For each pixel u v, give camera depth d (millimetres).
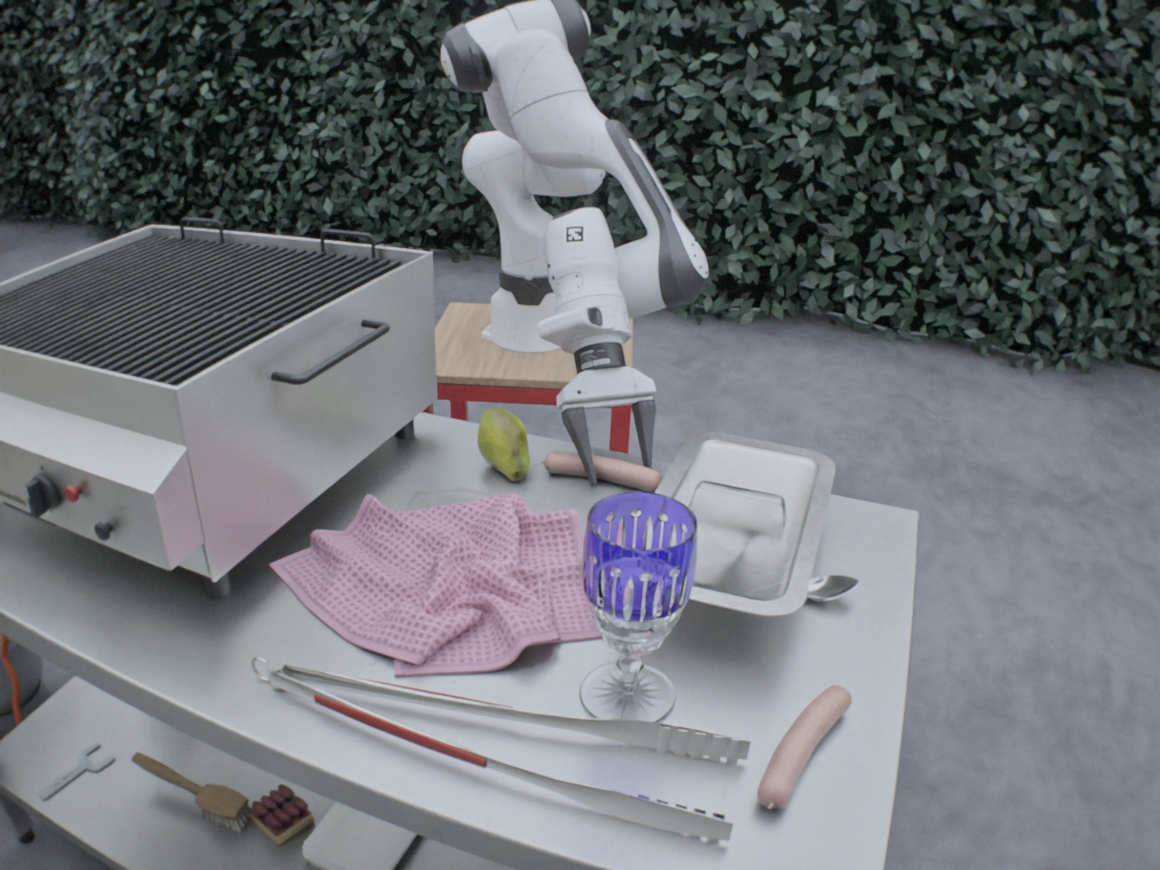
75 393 757
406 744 675
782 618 834
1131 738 1551
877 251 3517
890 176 3373
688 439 1024
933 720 1657
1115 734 1568
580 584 871
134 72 4185
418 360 1096
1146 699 1654
